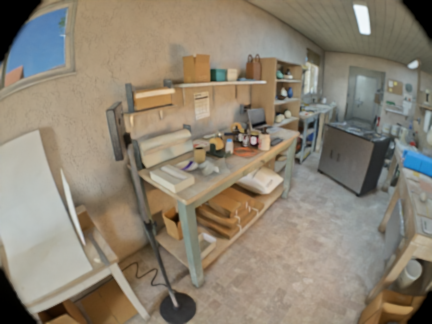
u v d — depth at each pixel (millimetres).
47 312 779
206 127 2056
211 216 1872
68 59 918
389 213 1674
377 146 2155
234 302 1292
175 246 1642
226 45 1925
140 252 1727
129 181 1517
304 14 2194
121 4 1001
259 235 1954
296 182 2911
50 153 977
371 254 1537
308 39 3735
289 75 2845
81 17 833
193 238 1185
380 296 850
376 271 1340
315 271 1489
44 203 951
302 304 1221
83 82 1030
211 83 1565
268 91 2315
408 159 1515
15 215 770
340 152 2653
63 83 926
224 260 1676
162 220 1912
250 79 2030
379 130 4681
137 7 1101
